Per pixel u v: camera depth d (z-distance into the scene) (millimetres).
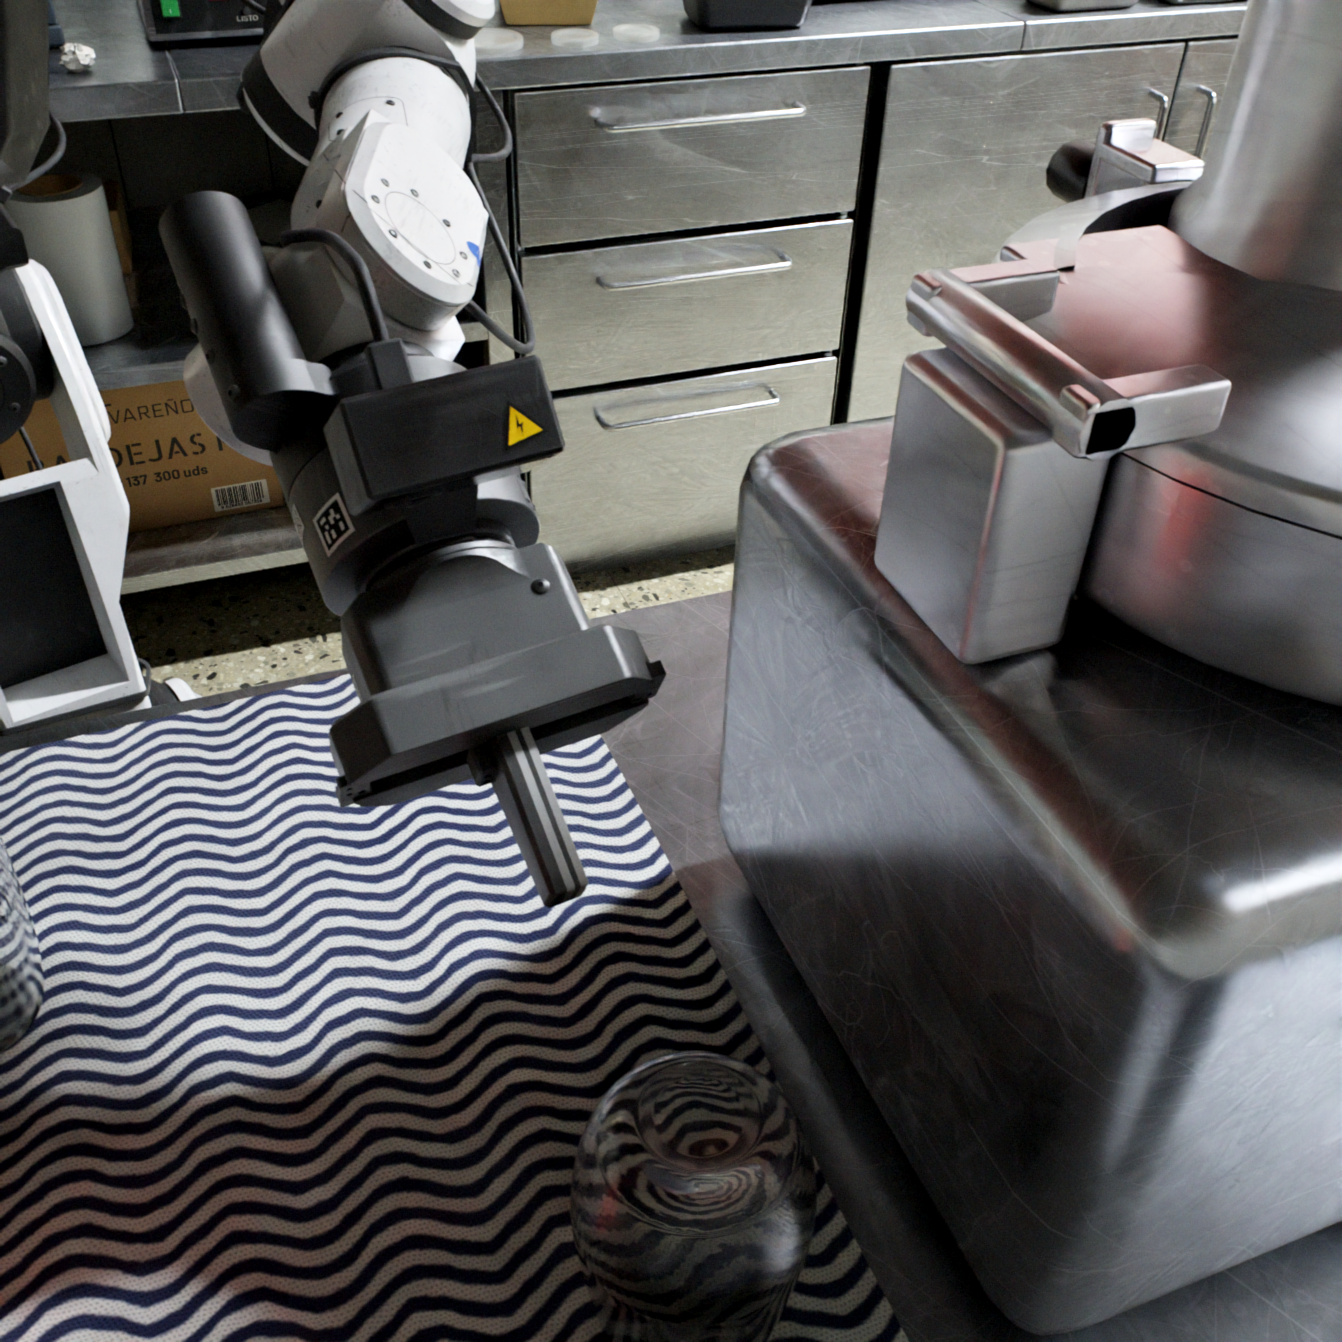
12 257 865
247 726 723
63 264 1802
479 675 475
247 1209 506
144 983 587
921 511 400
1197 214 452
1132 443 345
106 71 1638
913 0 2074
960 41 1962
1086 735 377
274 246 2128
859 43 1907
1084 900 354
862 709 454
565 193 1894
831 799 494
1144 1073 359
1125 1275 430
